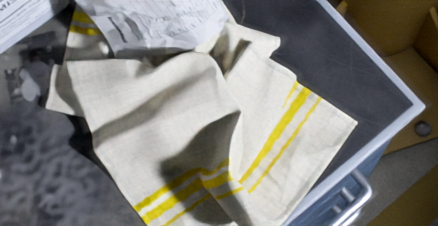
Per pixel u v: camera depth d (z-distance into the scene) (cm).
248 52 121.1
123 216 122.1
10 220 122.2
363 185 127.5
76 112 123.8
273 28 127.5
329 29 127.4
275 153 123.4
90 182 123.2
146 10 118.2
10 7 118.3
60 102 124.6
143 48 123.6
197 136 119.9
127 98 121.9
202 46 122.7
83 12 128.0
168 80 121.2
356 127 124.4
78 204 122.6
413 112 125.2
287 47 126.9
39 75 126.5
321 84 125.7
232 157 118.8
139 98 122.0
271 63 123.1
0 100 125.8
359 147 123.8
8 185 123.2
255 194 122.3
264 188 122.6
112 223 122.0
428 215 222.6
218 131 120.0
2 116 125.3
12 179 123.4
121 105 122.2
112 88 121.3
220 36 123.1
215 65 120.3
